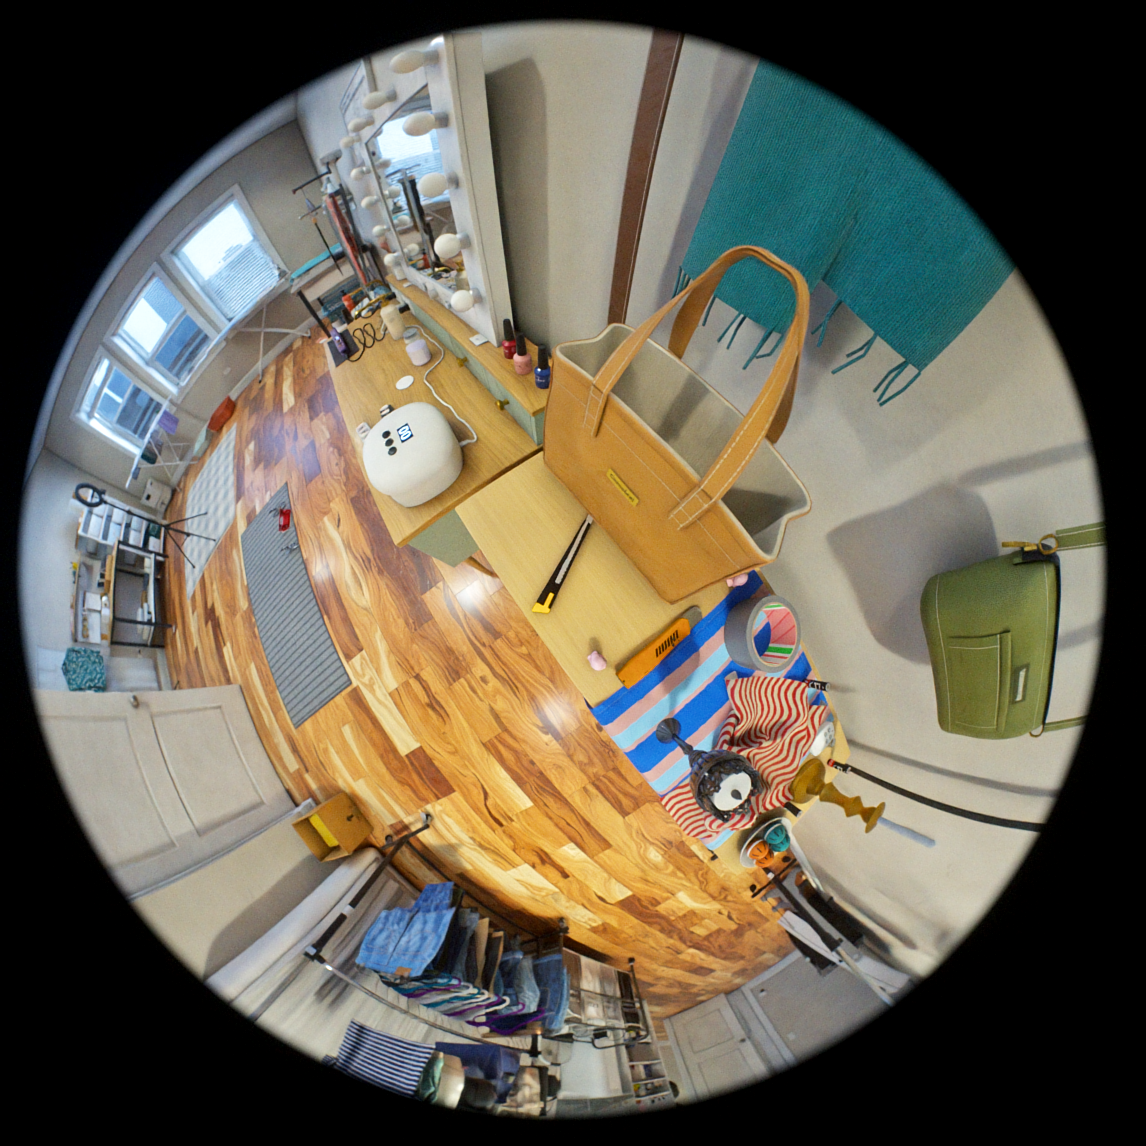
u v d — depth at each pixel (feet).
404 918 1.577
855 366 0.364
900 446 0.364
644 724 0.989
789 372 0.288
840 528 0.706
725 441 0.658
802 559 0.954
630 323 0.945
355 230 1.576
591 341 0.604
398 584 4.028
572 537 1.138
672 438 0.835
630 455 0.641
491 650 3.865
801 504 0.547
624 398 0.882
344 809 2.911
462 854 3.116
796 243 0.186
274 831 1.845
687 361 0.874
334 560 4.086
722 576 0.658
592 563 1.118
